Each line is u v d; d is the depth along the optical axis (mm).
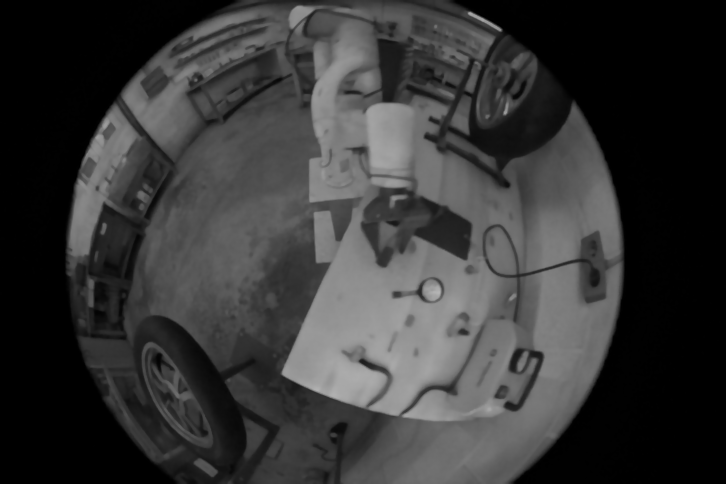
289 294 1072
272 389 908
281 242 1158
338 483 320
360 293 363
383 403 299
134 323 948
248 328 1015
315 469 670
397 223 396
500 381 180
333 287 367
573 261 106
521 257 375
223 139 1535
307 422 841
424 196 420
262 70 1732
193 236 1195
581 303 100
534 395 128
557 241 231
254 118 1612
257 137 1477
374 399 292
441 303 353
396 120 181
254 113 1657
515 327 222
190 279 1098
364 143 266
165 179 1466
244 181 1311
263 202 1244
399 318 348
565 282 178
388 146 209
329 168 510
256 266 1119
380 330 343
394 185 244
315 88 185
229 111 1785
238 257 1137
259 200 1250
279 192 1262
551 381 101
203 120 1567
